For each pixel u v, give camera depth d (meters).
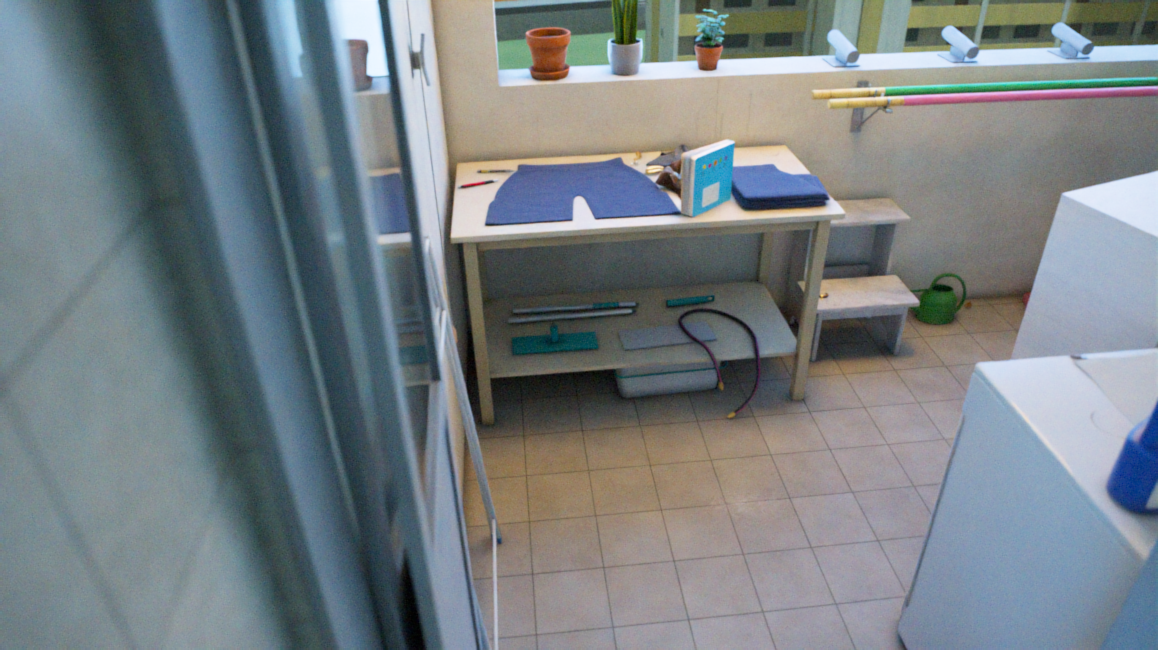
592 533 2.385
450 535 1.246
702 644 2.058
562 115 2.861
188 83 0.473
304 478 0.660
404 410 0.785
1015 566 1.522
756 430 2.762
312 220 0.653
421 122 2.083
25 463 0.350
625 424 2.803
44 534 0.360
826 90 2.807
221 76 0.529
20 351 0.352
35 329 0.365
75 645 0.376
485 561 2.303
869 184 3.126
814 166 3.062
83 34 0.424
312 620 0.713
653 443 2.717
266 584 0.654
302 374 0.677
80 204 0.411
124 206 0.459
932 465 2.595
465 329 3.164
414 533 0.839
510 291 3.219
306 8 0.560
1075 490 1.338
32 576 0.348
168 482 0.490
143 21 0.438
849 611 2.131
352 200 0.639
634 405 2.891
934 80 2.926
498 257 3.134
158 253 0.499
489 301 3.130
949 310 3.263
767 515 2.430
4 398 0.339
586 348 2.831
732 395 2.928
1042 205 3.253
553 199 2.593
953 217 3.241
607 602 2.175
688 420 2.815
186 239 0.511
